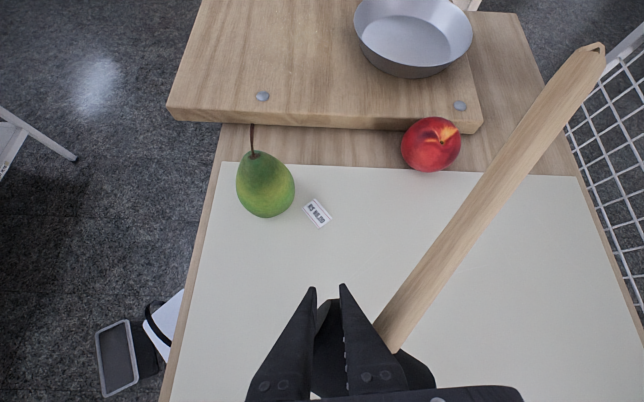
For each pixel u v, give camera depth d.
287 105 0.361
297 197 0.338
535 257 0.318
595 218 0.343
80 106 1.429
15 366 0.957
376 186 0.348
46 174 1.263
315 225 0.323
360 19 0.406
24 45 1.594
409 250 0.316
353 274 0.302
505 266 0.312
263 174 0.259
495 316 0.290
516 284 0.305
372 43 0.412
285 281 0.296
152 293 1.071
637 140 1.478
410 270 0.306
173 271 1.108
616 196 1.330
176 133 1.383
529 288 0.303
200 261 0.302
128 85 1.500
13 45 1.591
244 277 0.297
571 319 0.292
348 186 0.347
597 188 1.344
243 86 0.371
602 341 0.284
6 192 1.219
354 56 0.404
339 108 0.362
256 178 0.259
